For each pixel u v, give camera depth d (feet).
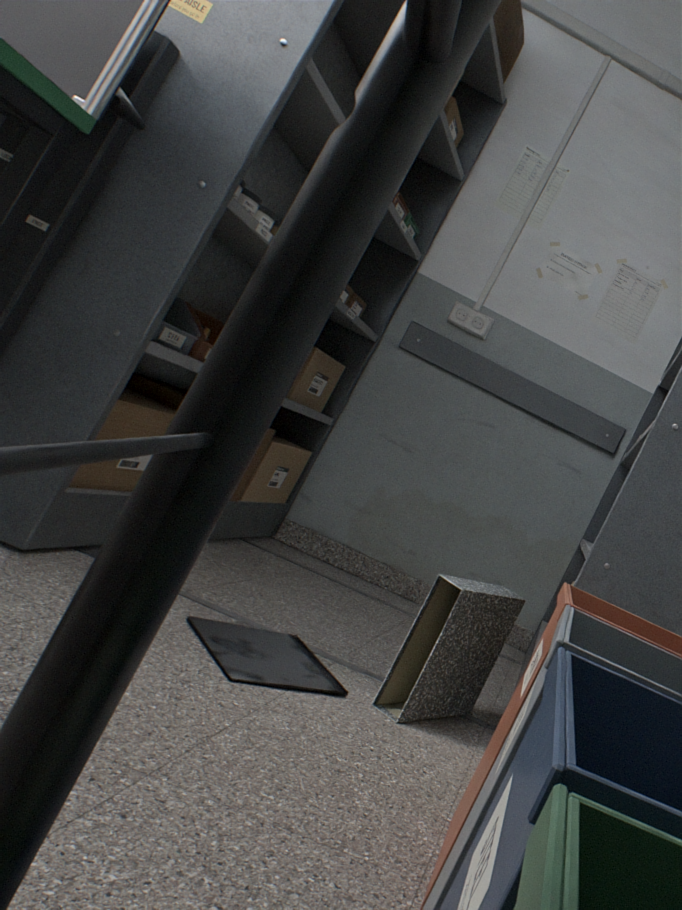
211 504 0.884
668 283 9.937
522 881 0.882
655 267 9.912
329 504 9.195
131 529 0.845
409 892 3.265
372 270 9.186
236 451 0.885
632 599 5.523
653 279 9.903
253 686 4.599
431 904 2.388
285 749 4.004
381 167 0.909
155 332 5.109
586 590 5.469
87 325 4.964
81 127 4.251
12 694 3.314
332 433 9.215
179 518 0.860
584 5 9.819
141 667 4.146
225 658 4.738
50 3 4.288
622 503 5.524
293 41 5.205
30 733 0.825
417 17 0.826
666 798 2.110
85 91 4.323
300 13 5.216
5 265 4.746
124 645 0.858
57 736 0.835
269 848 3.103
